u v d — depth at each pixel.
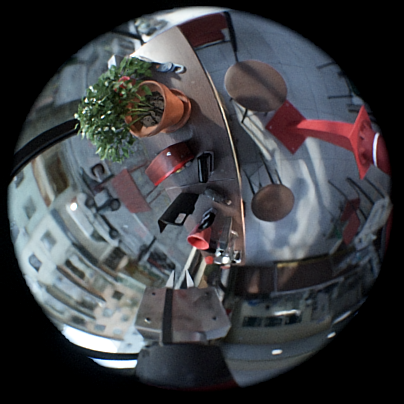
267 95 0.308
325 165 0.763
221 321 0.077
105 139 0.124
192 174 0.399
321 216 1.129
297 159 0.932
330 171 0.753
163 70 0.172
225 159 0.328
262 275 2.050
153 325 0.062
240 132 1.031
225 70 0.608
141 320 0.064
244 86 0.319
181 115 0.262
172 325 0.068
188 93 0.229
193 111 0.263
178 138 0.331
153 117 0.213
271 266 2.137
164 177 0.318
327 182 0.847
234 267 2.274
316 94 0.335
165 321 0.070
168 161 0.284
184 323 0.073
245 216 1.688
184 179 0.423
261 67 0.208
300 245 1.635
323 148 0.676
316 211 1.138
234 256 0.571
